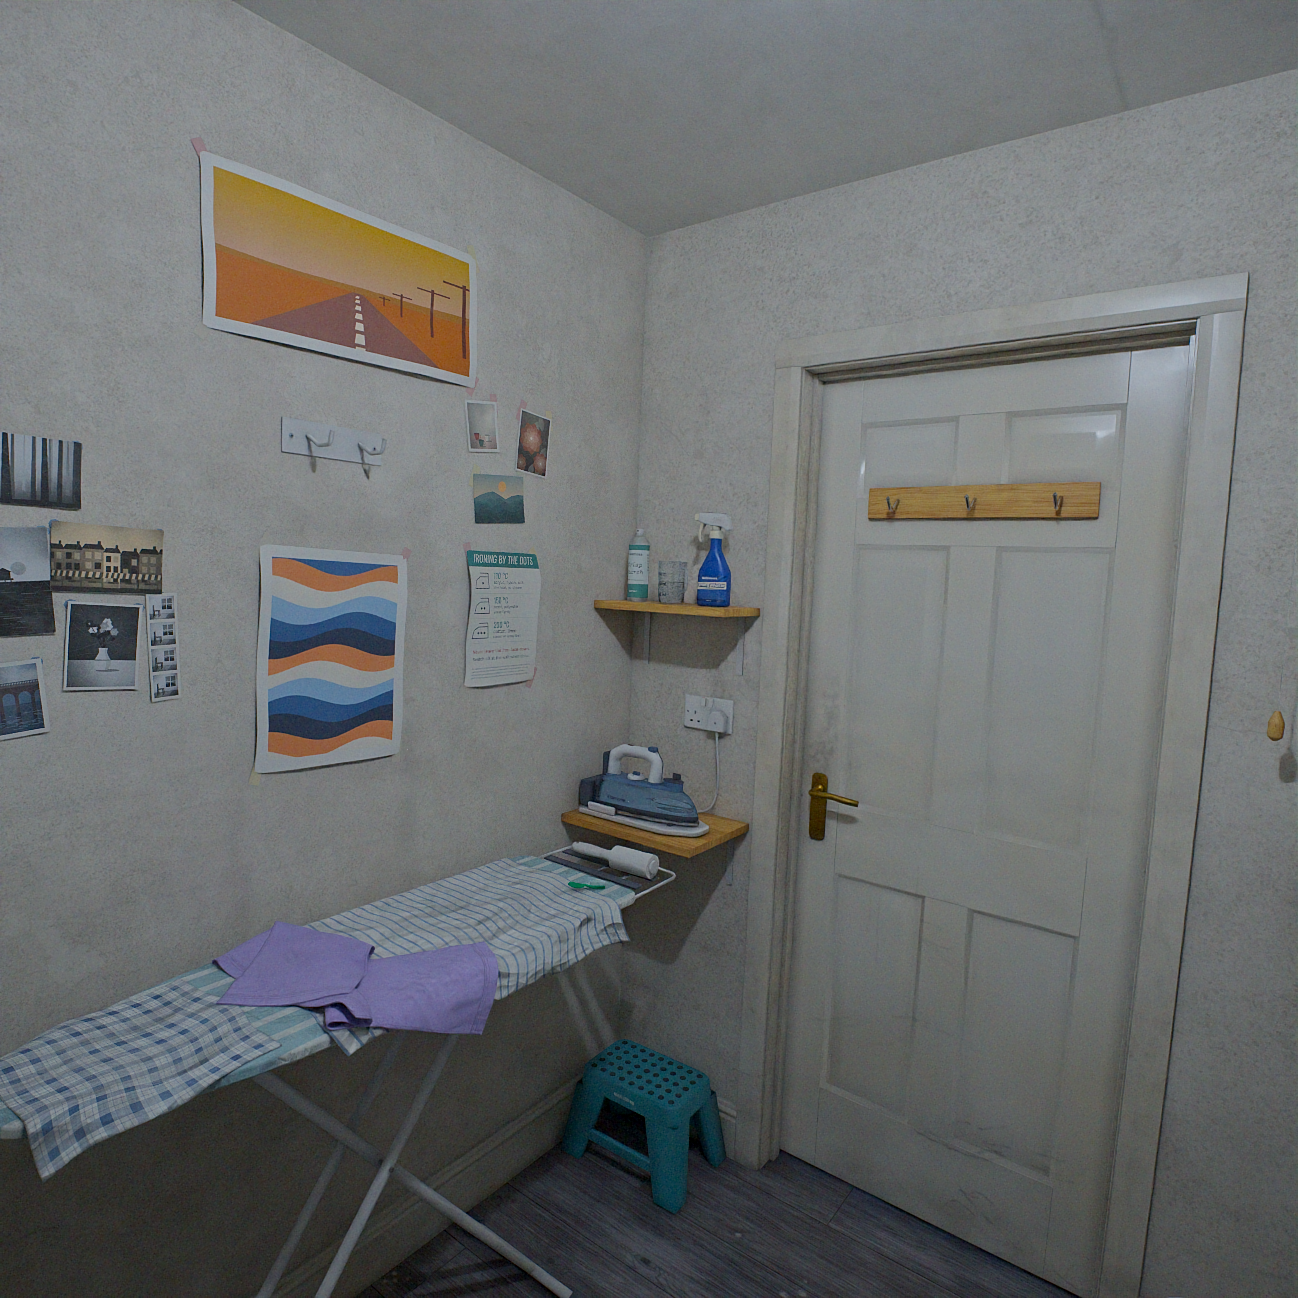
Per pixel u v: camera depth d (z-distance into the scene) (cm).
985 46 130.6
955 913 181.2
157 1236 133.0
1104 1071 164.0
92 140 113.0
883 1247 182.4
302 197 137.3
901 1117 191.7
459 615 173.9
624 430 212.3
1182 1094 148.8
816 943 202.5
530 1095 205.1
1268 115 133.8
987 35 127.9
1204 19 121.1
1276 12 118.5
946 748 180.7
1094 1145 165.7
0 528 108.6
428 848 172.5
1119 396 156.8
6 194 105.8
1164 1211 151.3
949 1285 172.5
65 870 118.4
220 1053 105.6
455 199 163.5
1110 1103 163.6
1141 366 154.3
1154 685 155.7
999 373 170.0
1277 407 135.5
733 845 205.6
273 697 141.7
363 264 148.0
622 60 138.6
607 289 202.3
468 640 175.8
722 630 205.1
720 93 147.3
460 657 175.1
